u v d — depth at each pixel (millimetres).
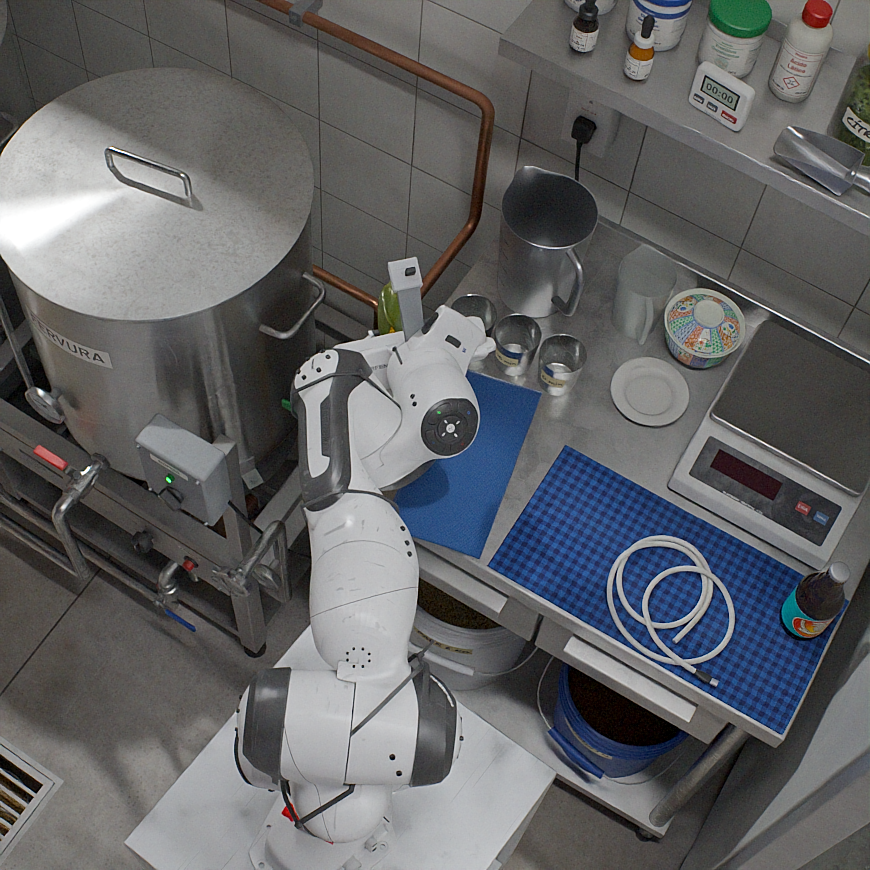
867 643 1799
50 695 2632
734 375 1938
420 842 1859
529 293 2034
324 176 2522
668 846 2547
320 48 2231
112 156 2008
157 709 2632
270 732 1222
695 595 1869
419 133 2264
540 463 1965
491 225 2353
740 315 2037
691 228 2070
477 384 2025
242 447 2318
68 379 2139
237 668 2687
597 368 2056
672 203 2051
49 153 2037
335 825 1288
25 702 2621
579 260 1918
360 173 2450
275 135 2081
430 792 1897
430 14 2021
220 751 1910
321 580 1289
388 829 1835
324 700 1234
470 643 2262
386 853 1840
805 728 1922
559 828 2556
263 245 1970
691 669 1799
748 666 1819
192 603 2665
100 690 2644
